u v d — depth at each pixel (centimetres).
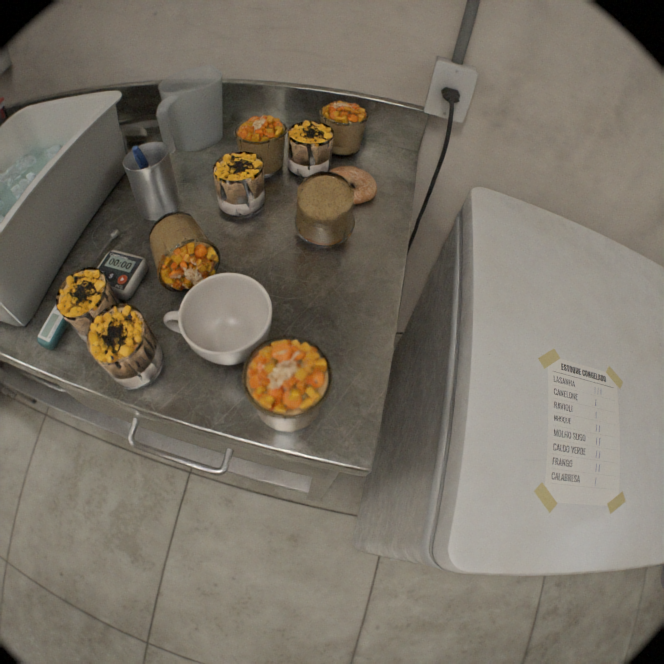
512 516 40.5
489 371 49.0
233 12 51.1
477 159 71.6
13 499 107.6
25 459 115.8
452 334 60.2
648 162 53.6
